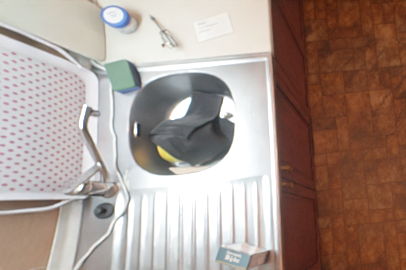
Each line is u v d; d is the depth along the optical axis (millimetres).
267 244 1028
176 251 1025
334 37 2080
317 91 2013
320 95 2009
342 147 1949
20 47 982
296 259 1304
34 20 1009
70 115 1045
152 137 1137
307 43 2072
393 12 2113
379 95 2010
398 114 1987
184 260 1020
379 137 1960
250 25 1160
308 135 1795
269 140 1088
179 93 1236
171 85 1186
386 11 2114
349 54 2059
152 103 1183
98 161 1001
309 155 1771
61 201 1020
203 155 1169
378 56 2057
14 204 938
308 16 2106
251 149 1082
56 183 989
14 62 970
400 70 2040
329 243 1846
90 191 977
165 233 1036
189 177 1064
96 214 1034
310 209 1649
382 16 2107
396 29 2091
